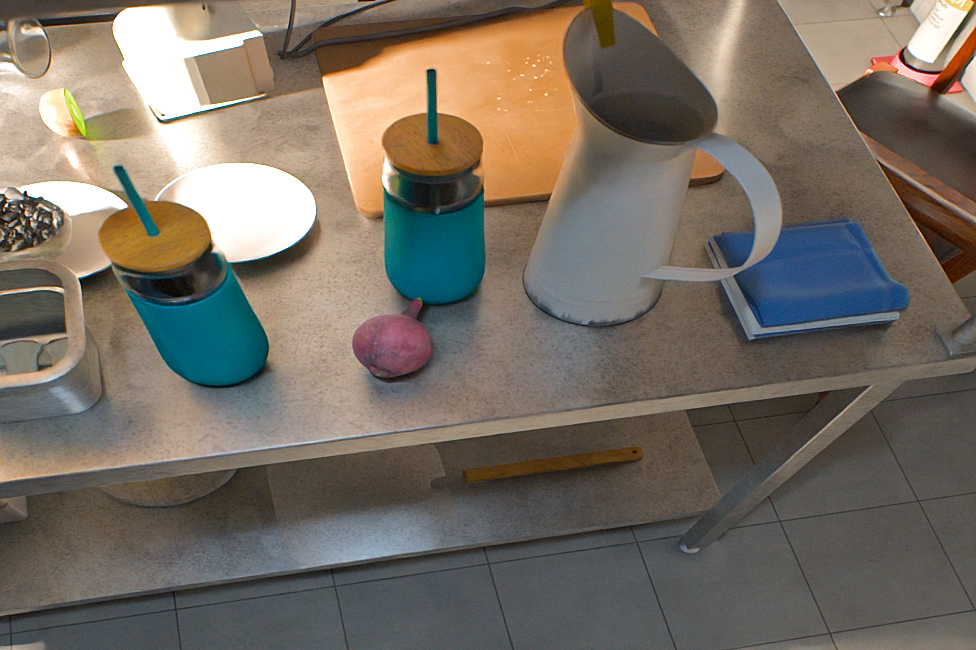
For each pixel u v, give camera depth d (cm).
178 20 84.3
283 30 99.3
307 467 150.0
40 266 71.9
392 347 73.9
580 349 82.0
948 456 177.9
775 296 81.1
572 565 165.0
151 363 79.8
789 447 114.3
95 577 140.4
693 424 179.1
